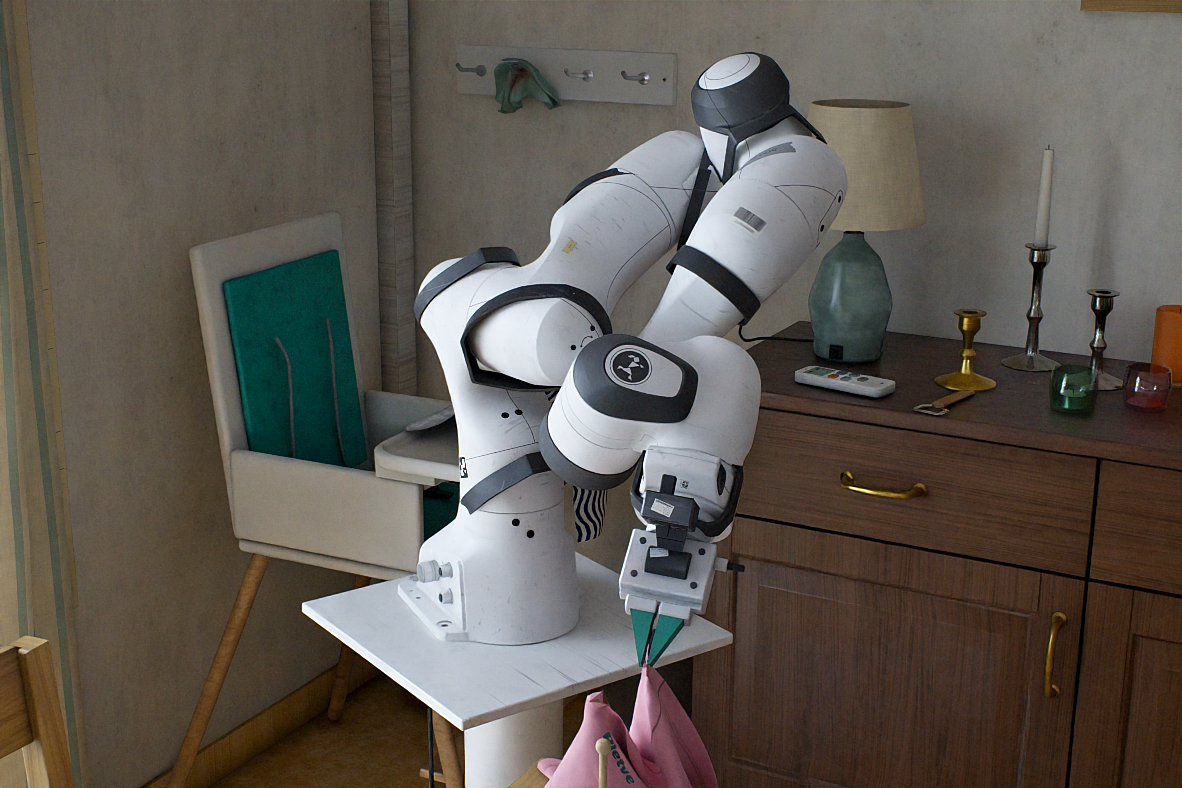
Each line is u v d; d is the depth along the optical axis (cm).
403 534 230.0
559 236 160.8
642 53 277.9
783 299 278.3
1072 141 248.4
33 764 130.9
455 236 308.4
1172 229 244.4
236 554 281.8
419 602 173.5
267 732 295.0
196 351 265.4
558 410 144.7
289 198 281.5
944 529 225.6
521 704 153.1
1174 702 215.7
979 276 260.6
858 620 235.7
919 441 224.3
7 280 196.5
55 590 229.3
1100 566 216.0
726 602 245.8
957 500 223.7
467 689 155.4
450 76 300.3
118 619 257.5
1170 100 240.1
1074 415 221.9
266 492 239.3
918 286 266.0
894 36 258.0
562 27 286.5
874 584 233.8
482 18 294.0
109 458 250.8
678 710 134.6
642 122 283.3
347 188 296.1
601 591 179.1
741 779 252.2
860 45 261.0
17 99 208.9
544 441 149.1
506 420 162.2
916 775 237.2
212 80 260.0
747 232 149.7
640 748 136.7
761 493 238.4
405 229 306.8
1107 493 213.2
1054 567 219.2
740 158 161.5
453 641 166.1
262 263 248.1
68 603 231.9
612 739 128.9
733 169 164.6
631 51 280.3
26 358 217.6
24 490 205.1
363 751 294.9
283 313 251.0
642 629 133.1
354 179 297.7
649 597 134.7
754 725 248.8
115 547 254.7
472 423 162.5
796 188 152.5
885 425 225.2
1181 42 237.5
